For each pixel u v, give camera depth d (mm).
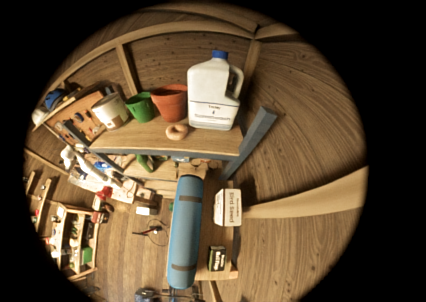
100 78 328
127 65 288
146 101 314
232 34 175
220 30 164
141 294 647
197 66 186
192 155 360
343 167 59
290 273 88
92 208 1504
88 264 788
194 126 376
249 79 348
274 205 187
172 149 336
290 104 168
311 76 81
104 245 1172
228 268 296
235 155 336
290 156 191
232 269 305
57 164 759
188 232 301
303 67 87
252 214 275
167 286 937
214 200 413
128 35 150
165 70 373
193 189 380
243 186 465
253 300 119
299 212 114
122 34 147
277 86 197
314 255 65
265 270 160
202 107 292
